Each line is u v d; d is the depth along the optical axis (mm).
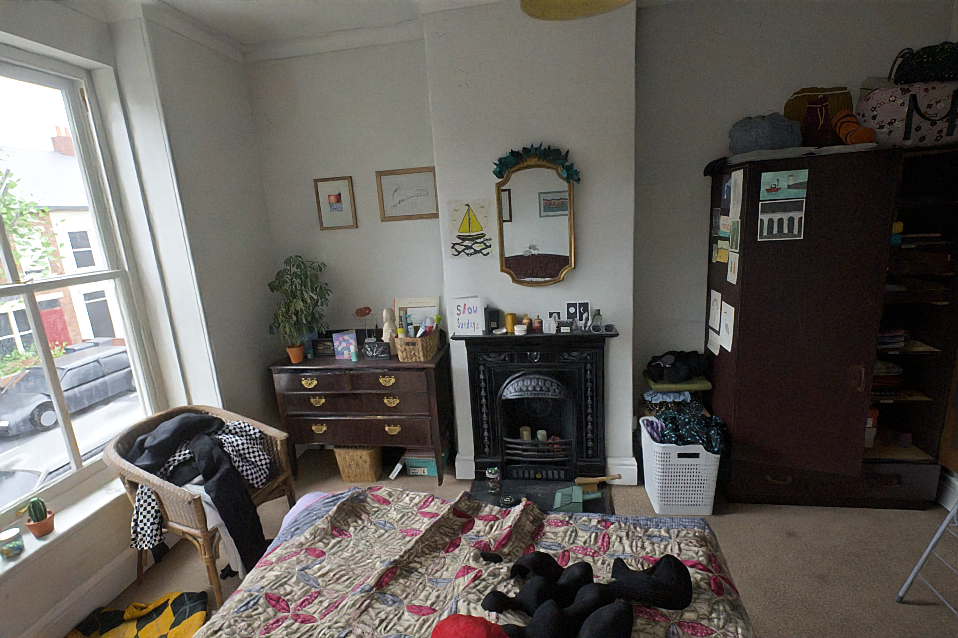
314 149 2936
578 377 2633
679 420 2454
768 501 2472
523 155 2366
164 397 2627
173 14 2304
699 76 2492
